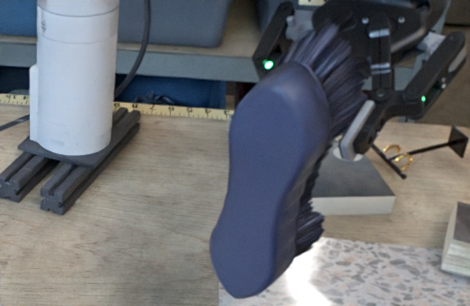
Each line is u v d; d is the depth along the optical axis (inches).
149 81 110.70
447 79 22.26
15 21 89.25
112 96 38.97
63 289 33.46
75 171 38.66
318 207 37.39
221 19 85.11
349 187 37.75
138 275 34.18
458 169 40.87
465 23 147.18
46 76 37.80
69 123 38.47
